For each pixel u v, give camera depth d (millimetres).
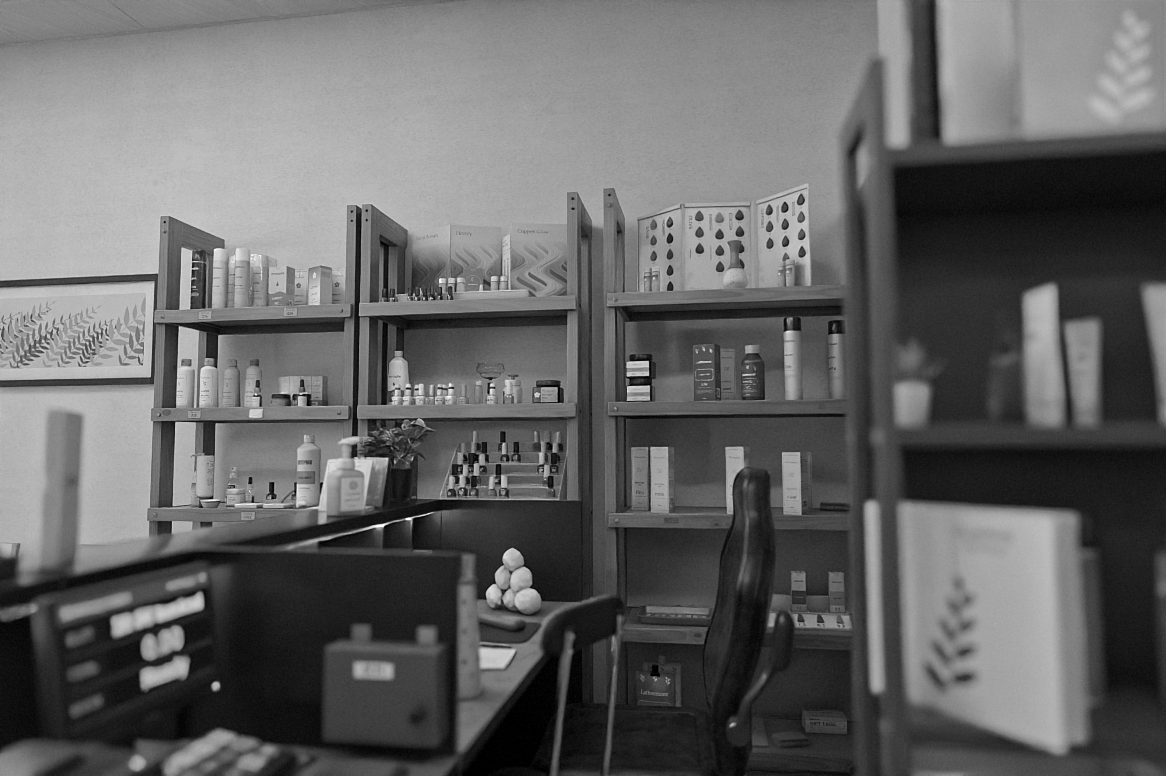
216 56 3234
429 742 1143
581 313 2779
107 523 3162
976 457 1060
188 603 1171
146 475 3148
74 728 942
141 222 3236
